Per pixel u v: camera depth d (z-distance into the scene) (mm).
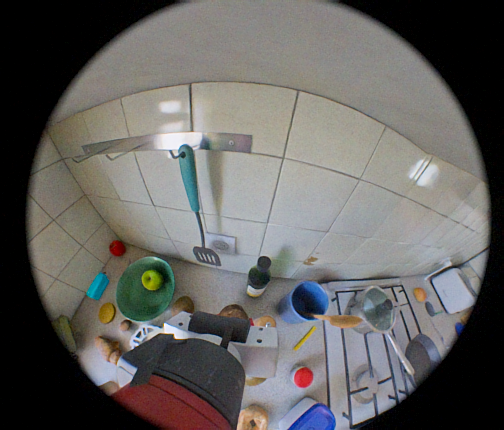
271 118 158
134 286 352
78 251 268
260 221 301
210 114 156
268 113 153
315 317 284
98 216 354
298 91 129
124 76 56
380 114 99
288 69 69
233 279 489
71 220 241
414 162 153
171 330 113
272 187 238
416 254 366
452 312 301
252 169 217
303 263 423
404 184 188
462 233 248
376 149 160
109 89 72
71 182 225
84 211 289
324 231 310
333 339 345
